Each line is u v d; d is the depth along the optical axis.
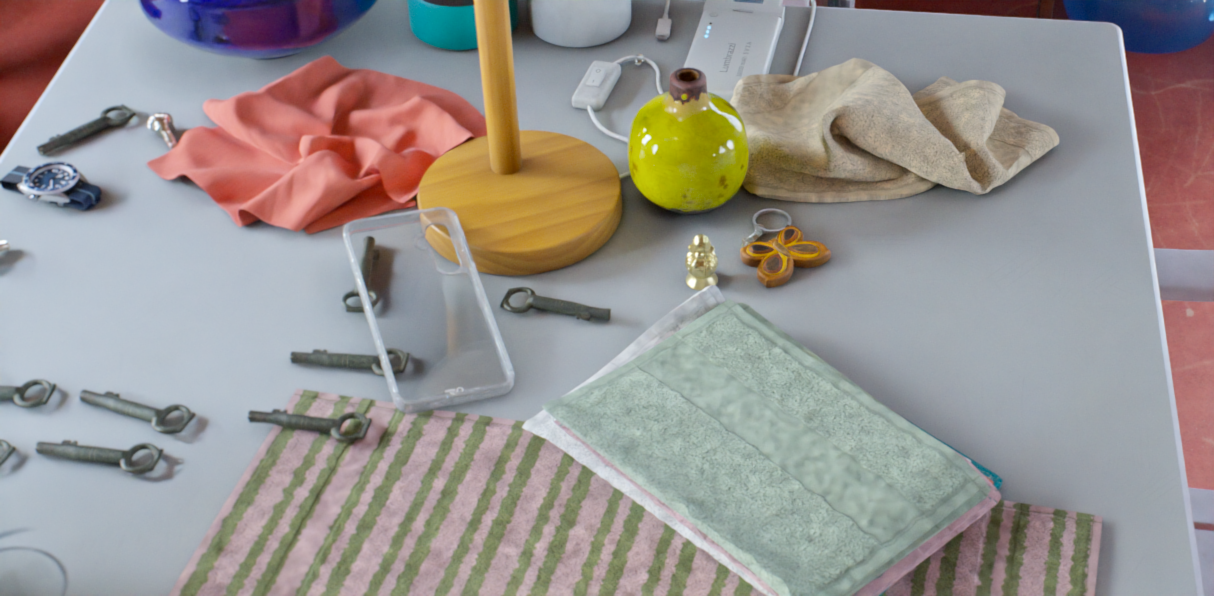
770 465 1.175
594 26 1.592
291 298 1.329
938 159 1.449
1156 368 1.318
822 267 1.387
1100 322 1.354
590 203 1.393
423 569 1.134
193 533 1.152
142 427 1.221
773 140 1.467
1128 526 1.198
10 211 1.390
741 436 1.194
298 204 1.390
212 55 1.565
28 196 1.401
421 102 1.491
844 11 1.673
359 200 1.419
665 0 1.672
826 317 1.343
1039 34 1.659
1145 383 1.305
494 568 1.138
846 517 1.144
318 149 1.438
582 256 1.376
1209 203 2.667
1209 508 1.632
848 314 1.347
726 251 1.396
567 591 1.126
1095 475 1.232
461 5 1.560
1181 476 1.236
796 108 1.537
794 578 1.098
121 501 1.170
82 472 1.188
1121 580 1.162
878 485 1.167
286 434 1.218
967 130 1.482
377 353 1.289
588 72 1.553
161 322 1.302
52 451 1.192
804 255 1.382
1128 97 1.588
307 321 1.311
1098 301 1.373
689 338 1.271
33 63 2.789
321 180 1.399
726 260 1.388
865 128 1.448
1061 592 1.146
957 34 1.652
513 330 1.315
